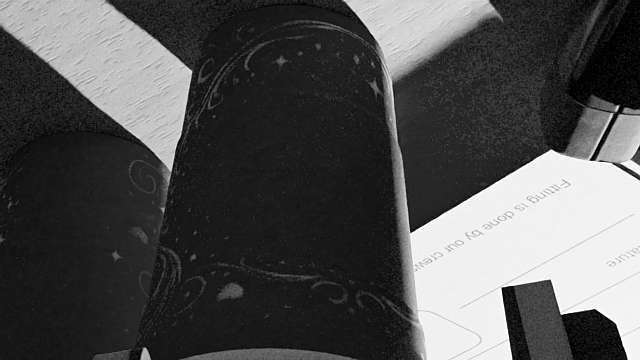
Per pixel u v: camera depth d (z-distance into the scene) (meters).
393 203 0.434
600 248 0.529
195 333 0.396
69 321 0.461
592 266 0.537
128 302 0.472
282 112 0.433
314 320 0.394
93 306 0.466
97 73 0.484
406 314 0.414
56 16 0.466
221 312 0.397
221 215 0.418
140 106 0.495
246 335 0.390
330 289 0.402
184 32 0.470
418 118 0.496
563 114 0.454
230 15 0.464
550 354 0.223
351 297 0.403
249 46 0.450
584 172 0.499
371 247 0.417
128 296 0.473
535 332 0.229
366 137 0.438
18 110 0.498
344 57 0.450
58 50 0.477
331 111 0.436
